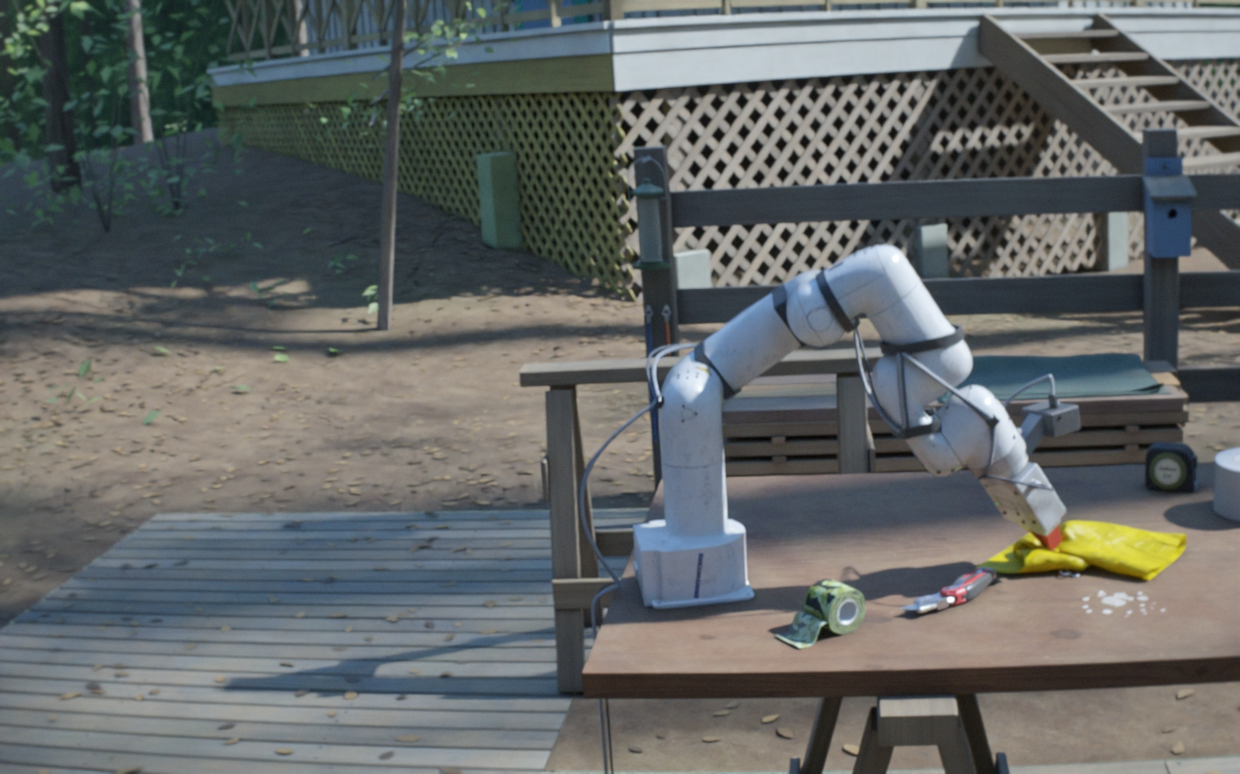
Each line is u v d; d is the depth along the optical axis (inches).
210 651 148.11
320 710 133.13
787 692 64.31
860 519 83.68
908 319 69.32
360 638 150.05
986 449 70.61
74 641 151.89
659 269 184.46
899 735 61.99
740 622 69.98
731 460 164.43
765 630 68.80
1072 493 85.31
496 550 175.21
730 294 188.02
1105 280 181.04
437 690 136.46
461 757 122.65
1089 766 112.58
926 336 69.46
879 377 70.75
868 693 63.82
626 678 65.18
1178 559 73.24
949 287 184.01
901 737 61.99
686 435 71.59
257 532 187.05
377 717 131.21
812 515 85.01
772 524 83.93
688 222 186.60
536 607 156.24
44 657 147.64
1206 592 68.54
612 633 69.68
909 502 86.05
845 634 67.61
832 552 78.65
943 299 184.46
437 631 151.08
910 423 70.46
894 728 61.94
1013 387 163.58
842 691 63.96
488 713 131.05
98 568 175.51
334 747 125.42
